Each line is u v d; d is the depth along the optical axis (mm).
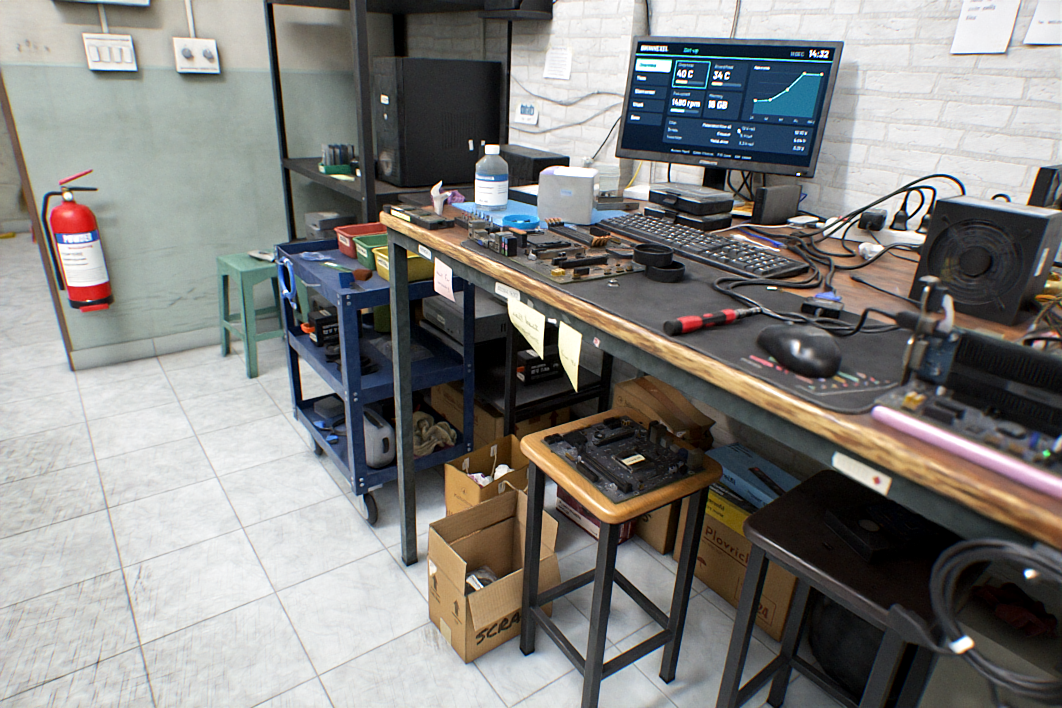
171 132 2649
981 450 582
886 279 1105
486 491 1636
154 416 2433
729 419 1913
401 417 1590
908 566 995
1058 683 521
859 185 1473
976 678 1160
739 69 1481
